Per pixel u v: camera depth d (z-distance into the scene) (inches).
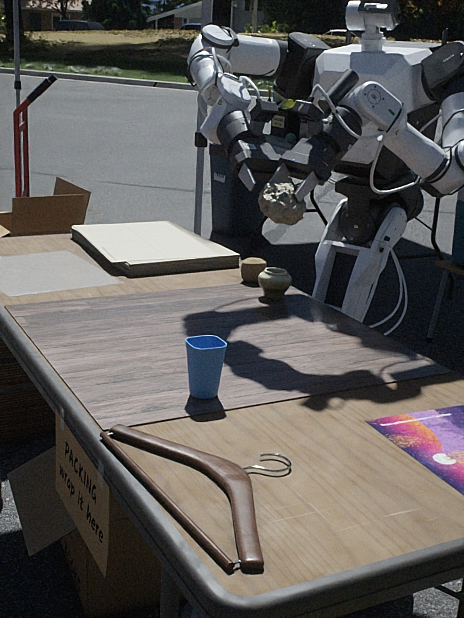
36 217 120.59
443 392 61.51
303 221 260.32
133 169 340.50
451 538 43.21
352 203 84.55
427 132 84.49
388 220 83.90
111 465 48.82
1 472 104.78
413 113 78.61
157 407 56.16
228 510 44.63
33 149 380.21
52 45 1305.10
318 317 76.33
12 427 111.97
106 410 55.29
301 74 83.29
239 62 80.80
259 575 39.37
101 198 278.38
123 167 344.09
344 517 44.58
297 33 85.05
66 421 56.11
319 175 64.75
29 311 73.61
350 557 41.14
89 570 77.93
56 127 468.50
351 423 55.66
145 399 57.28
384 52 78.38
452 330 167.10
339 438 53.45
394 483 48.33
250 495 45.25
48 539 76.30
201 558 40.40
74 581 84.50
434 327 158.44
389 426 55.49
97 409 55.37
